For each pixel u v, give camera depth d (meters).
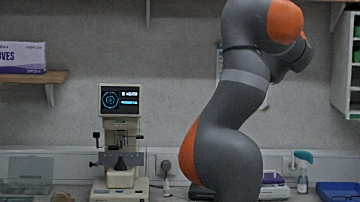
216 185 2.135
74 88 3.221
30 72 3.053
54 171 3.171
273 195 3.001
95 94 3.227
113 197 2.835
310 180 3.204
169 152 3.172
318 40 3.215
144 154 3.170
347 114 2.982
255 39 2.267
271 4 2.210
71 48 3.195
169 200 2.990
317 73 3.237
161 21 3.187
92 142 3.258
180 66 3.218
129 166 3.001
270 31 2.216
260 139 3.274
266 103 3.246
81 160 3.167
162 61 3.212
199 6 3.181
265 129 3.268
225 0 3.180
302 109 3.259
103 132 3.253
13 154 3.156
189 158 2.172
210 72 3.225
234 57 2.202
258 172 2.133
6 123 3.237
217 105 2.186
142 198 2.837
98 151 3.164
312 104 3.257
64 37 3.187
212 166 2.120
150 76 3.221
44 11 3.168
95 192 2.858
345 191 3.142
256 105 2.202
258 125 3.265
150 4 3.175
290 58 2.515
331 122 3.271
